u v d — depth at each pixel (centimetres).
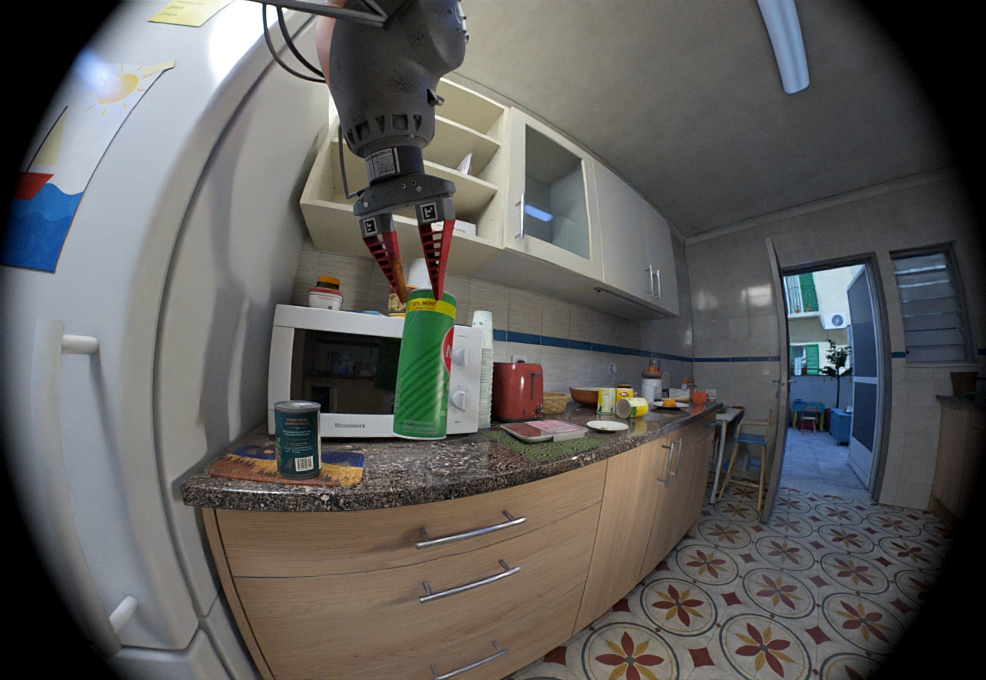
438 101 18.9
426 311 29.1
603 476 57.9
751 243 181.9
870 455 86.4
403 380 27.6
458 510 38.2
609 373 149.7
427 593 31.1
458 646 34.8
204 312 24.4
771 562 68.5
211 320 26.5
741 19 38.5
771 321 167.3
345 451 40.2
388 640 28.4
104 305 9.4
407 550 33.1
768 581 58.6
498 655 34.9
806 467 152.1
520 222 75.1
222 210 23.8
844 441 167.3
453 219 25.0
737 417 181.6
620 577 65.1
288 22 16.9
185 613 10.1
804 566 55.6
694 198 176.6
